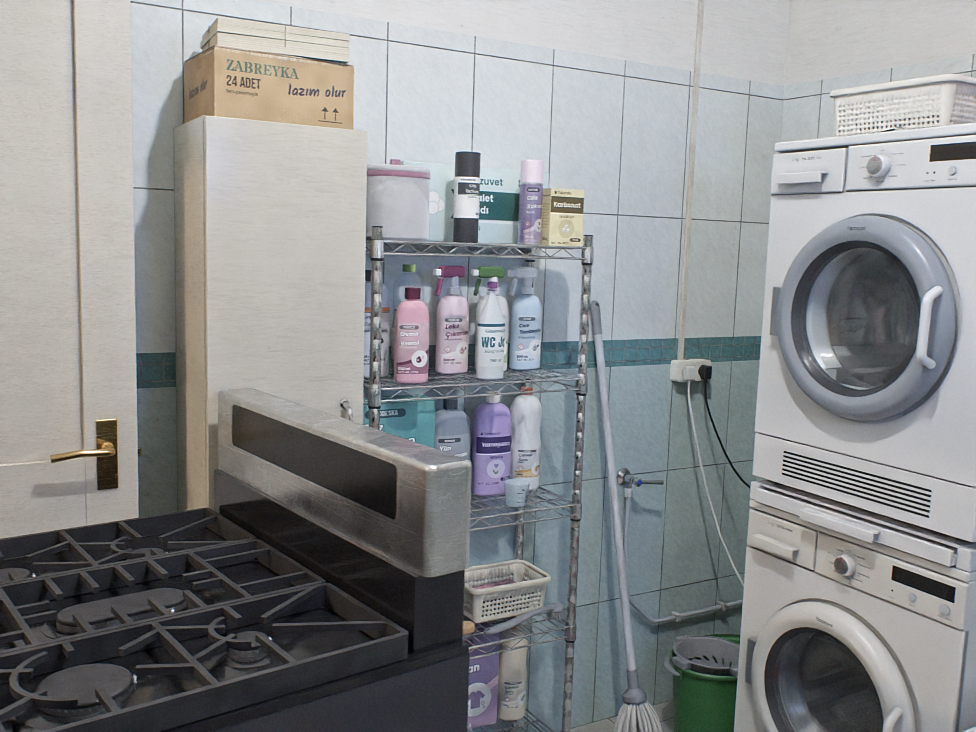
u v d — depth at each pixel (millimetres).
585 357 2393
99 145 1913
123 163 1942
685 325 2951
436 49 2406
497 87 2509
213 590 1543
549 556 2797
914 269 1939
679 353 2939
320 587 1477
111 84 1911
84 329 1941
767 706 2348
